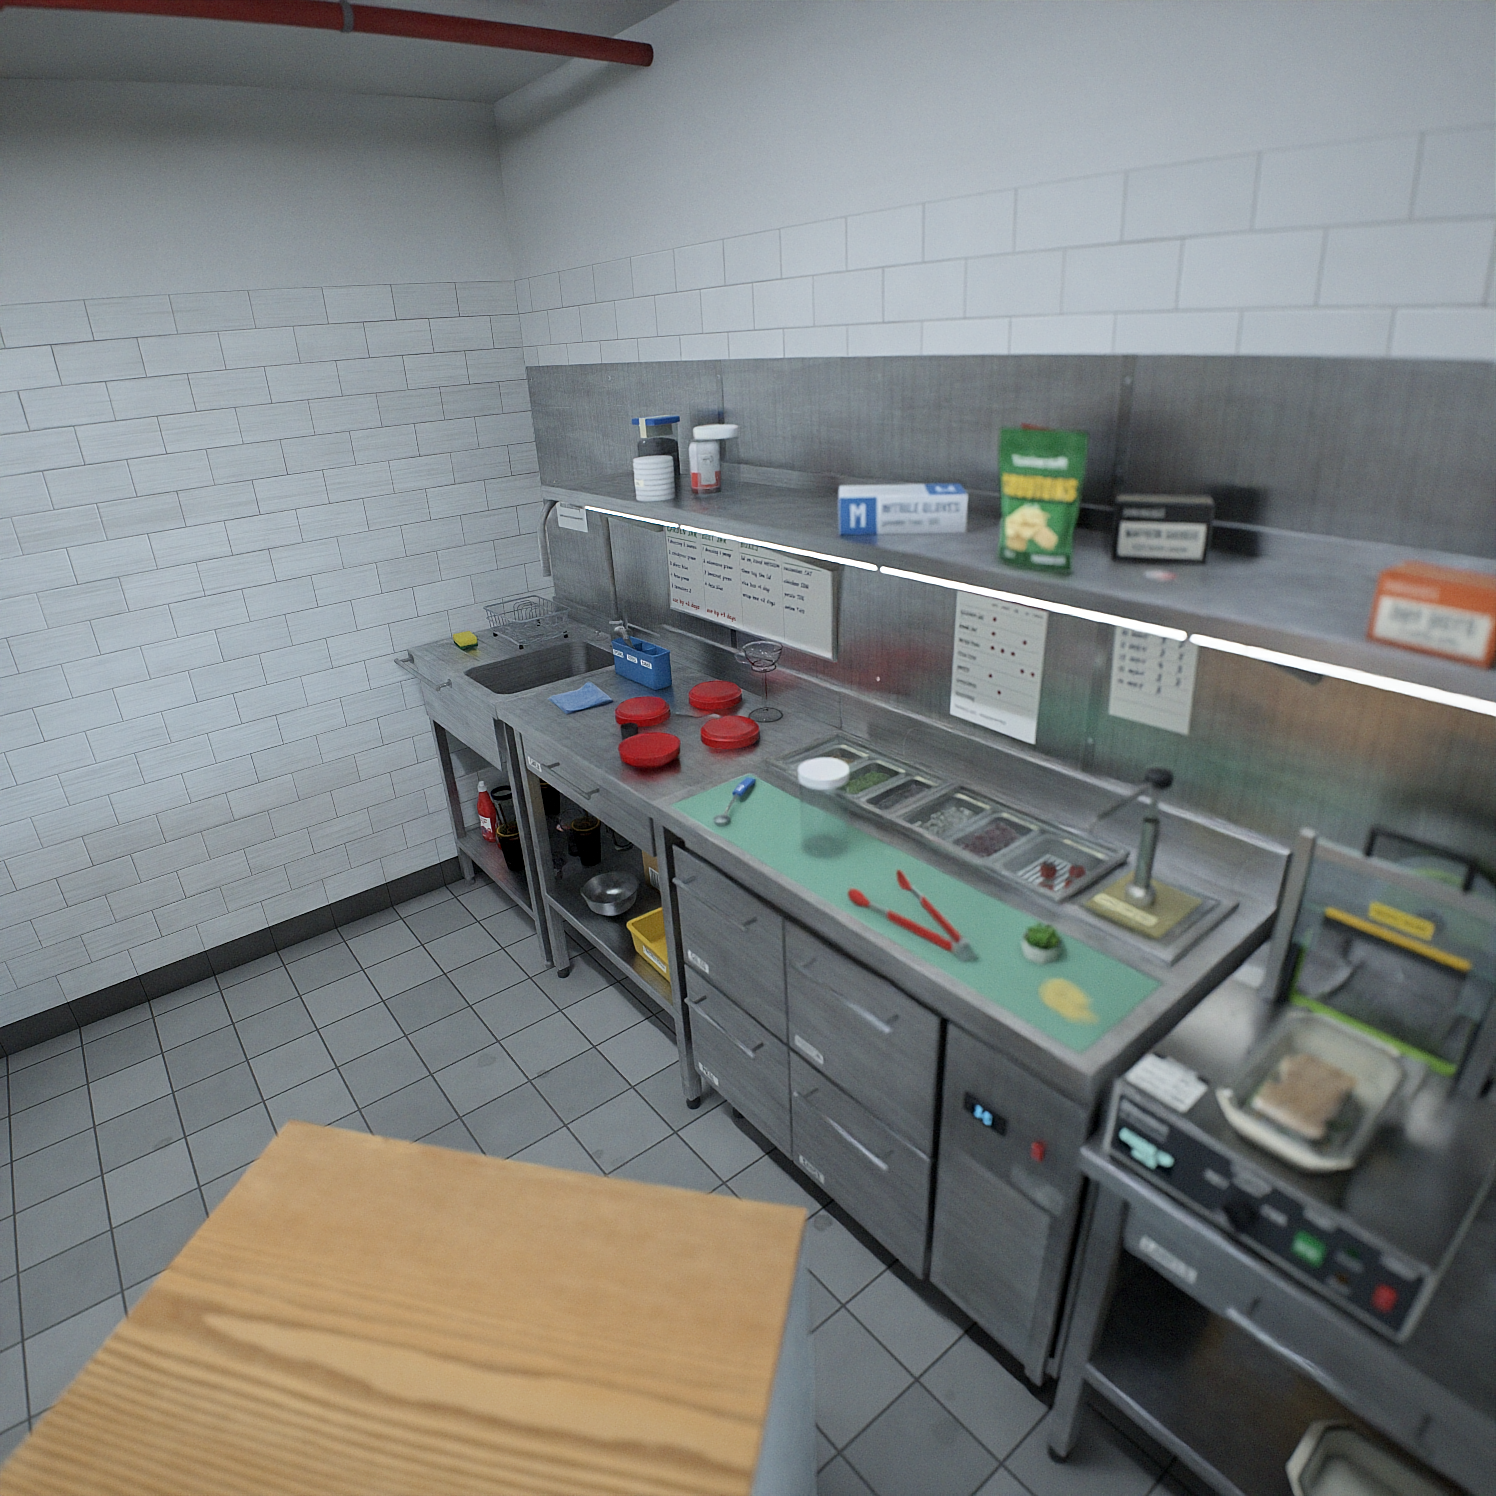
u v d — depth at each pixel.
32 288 2.078
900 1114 1.546
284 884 2.927
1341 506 1.203
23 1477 0.836
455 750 3.175
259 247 2.357
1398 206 1.048
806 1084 1.772
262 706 2.724
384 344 2.634
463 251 2.690
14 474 2.169
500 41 1.807
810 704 2.232
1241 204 1.188
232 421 2.446
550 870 2.637
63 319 2.137
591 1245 1.084
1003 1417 1.567
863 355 1.801
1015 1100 1.320
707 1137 2.201
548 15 1.927
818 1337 1.728
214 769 2.688
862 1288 1.818
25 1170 2.147
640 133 2.128
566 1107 2.309
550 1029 2.581
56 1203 2.056
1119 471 1.441
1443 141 0.991
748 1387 0.920
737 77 1.832
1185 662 1.452
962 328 1.602
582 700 2.410
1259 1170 0.986
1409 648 0.917
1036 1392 1.599
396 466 2.764
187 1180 2.120
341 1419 0.899
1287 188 1.138
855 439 1.880
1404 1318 0.888
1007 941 1.393
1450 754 1.183
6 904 2.429
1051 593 1.229
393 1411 0.906
